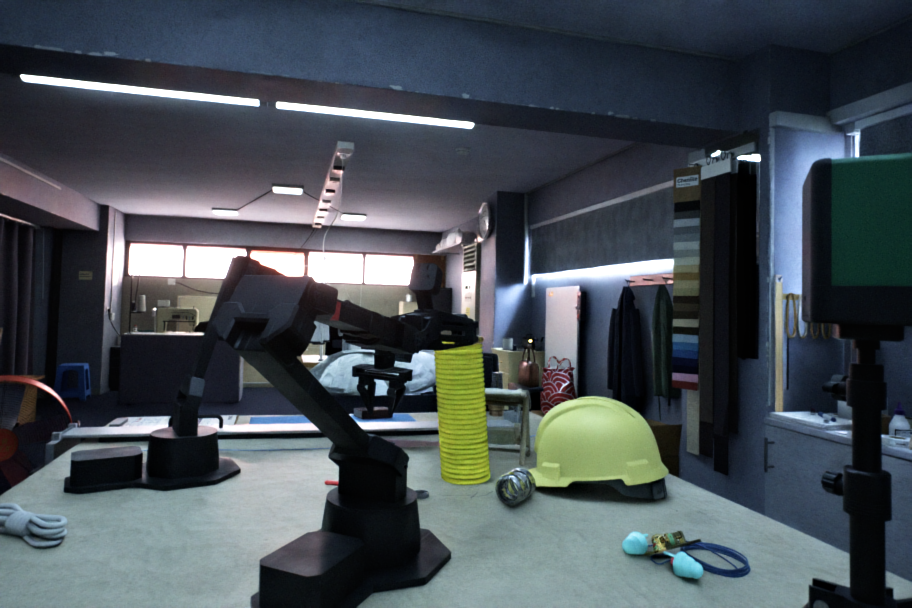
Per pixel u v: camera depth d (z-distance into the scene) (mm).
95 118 3794
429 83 2301
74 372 7134
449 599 691
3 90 3324
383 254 8951
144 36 2047
